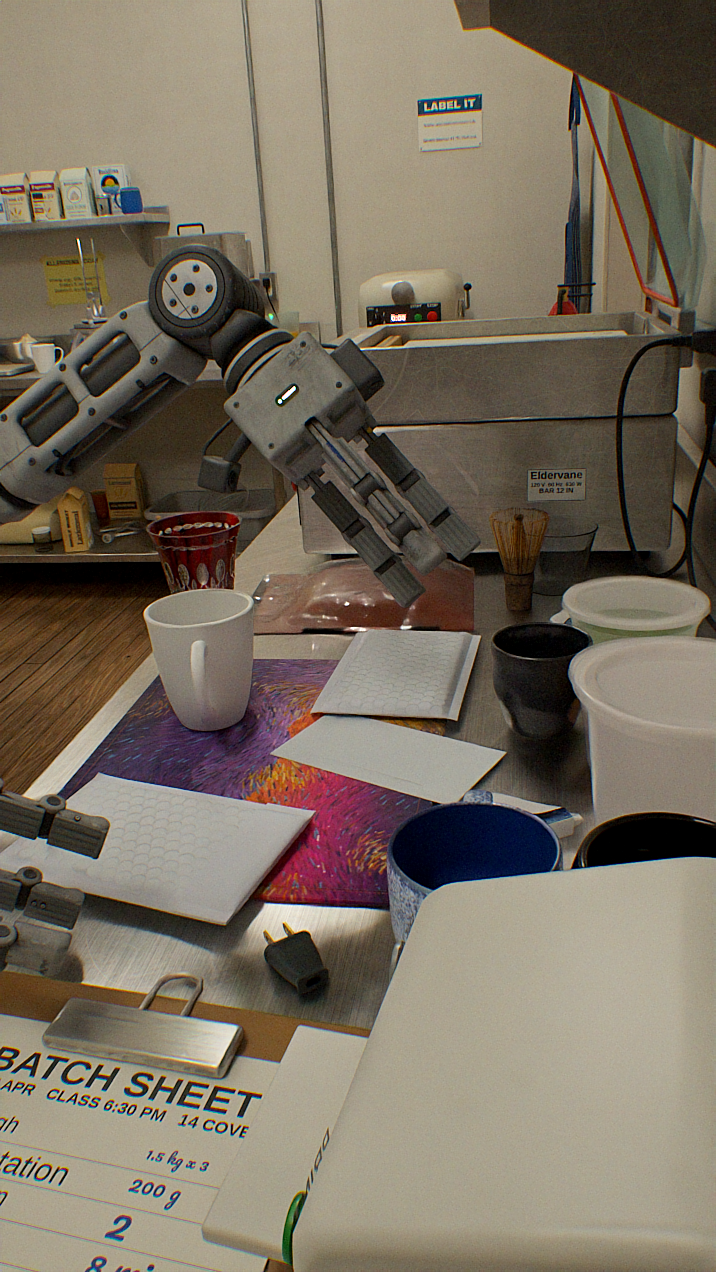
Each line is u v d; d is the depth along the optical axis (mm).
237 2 3753
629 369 950
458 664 888
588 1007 316
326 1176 289
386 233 3974
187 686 787
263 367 671
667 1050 288
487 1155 275
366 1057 333
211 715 774
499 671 759
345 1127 305
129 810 682
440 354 1109
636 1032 299
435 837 570
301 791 715
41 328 4366
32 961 489
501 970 348
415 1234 261
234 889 589
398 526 648
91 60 3917
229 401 673
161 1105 453
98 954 564
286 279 4108
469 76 3715
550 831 534
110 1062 479
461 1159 276
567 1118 277
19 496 746
